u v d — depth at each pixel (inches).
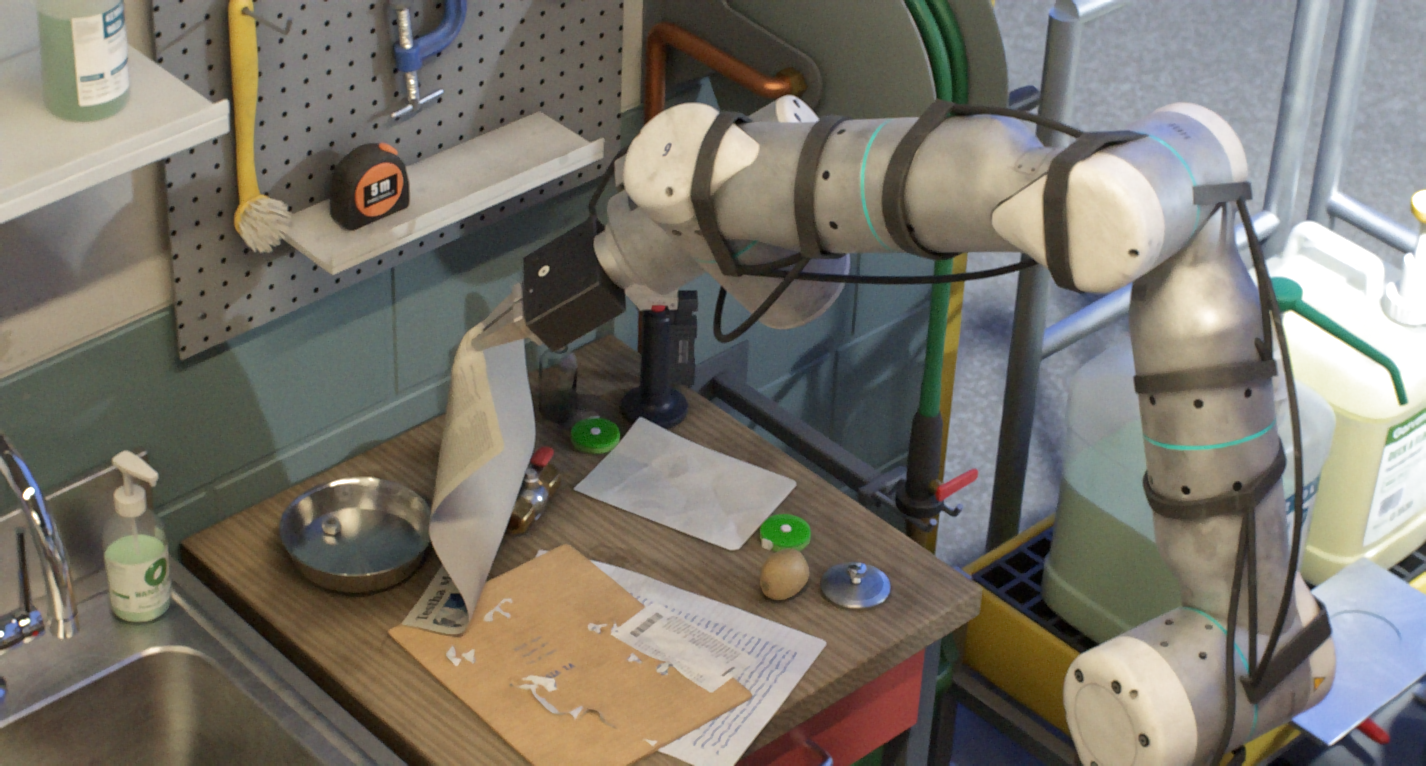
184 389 104.29
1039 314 138.48
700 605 105.80
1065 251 79.89
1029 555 143.16
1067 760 138.35
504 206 110.55
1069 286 80.67
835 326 131.89
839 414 135.31
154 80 90.51
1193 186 80.78
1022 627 138.90
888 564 108.33
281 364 107.31
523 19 106.40
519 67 107.47
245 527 108.29
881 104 106.17
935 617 106.02
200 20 95.34
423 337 112.25
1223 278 82.51
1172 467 83.83
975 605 107.66
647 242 95.15
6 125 87.89
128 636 101.49
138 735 102.39
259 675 100.15
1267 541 84.38
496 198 104.23
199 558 106.74
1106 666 84.04
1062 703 138.78
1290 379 78.60
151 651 101.04
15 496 87.29
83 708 99.87
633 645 103.59
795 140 86.51
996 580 143.05
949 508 119.35
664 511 110.22
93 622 102.00
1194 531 84.16
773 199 86.46
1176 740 83.36
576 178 112.75
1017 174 81.28
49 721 98.95
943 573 108.04
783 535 108.78
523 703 100.74
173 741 103.40
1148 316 82.78
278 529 108.30
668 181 88.02
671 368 114.10
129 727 101.89
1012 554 143.21
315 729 98.06
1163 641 84.59
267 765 100.03
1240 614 85.25
